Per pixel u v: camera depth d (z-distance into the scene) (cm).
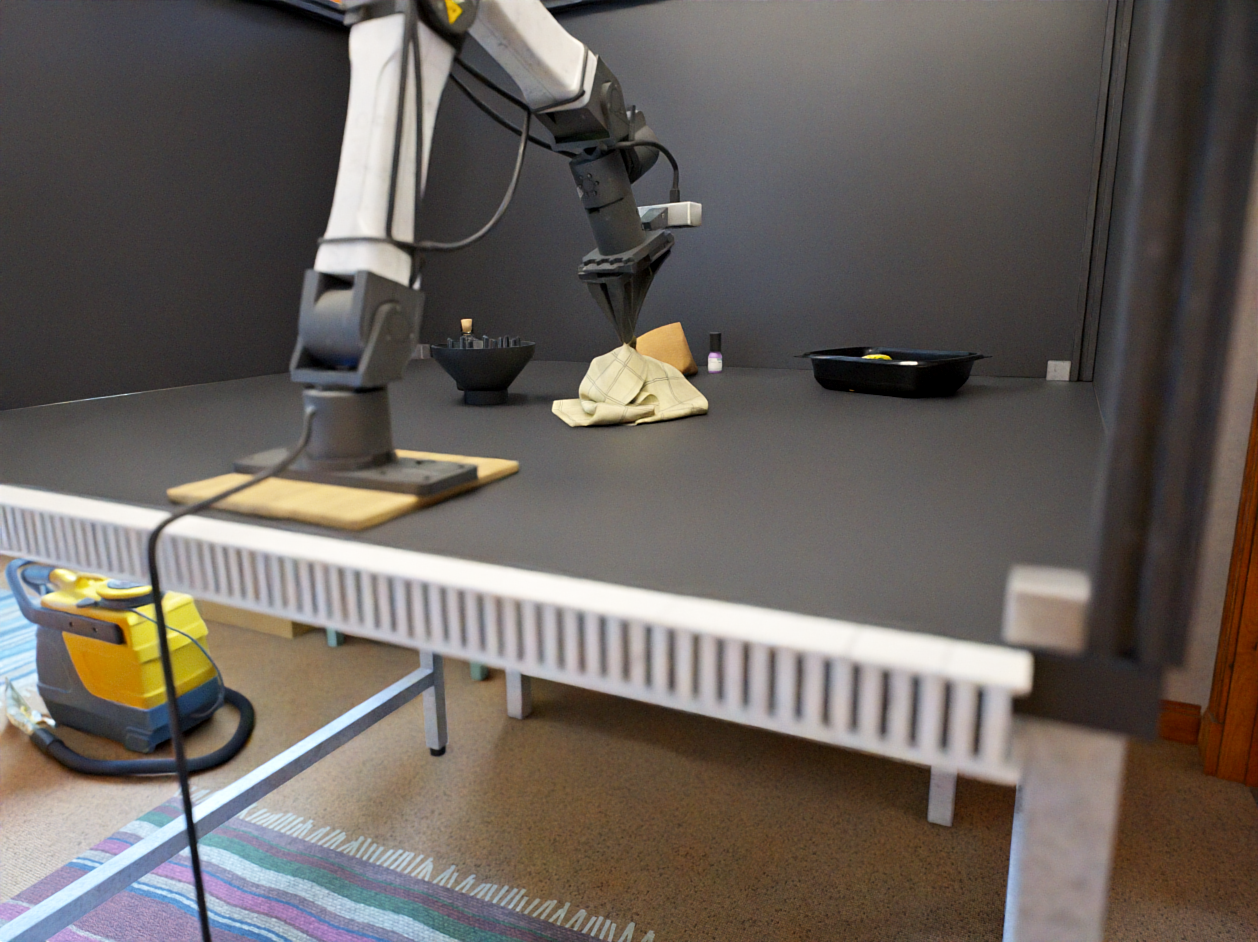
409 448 81.9
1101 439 80.5
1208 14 29.9
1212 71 29.7
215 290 137.9
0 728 211.1
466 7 66.1
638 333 155.1
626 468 71.7
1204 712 193.0
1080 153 118.7
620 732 204.4
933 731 35.9
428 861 160.1
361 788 183.6
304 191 152.1
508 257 164.3
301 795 181.4
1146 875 153.3
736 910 146.5
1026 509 57.4
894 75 127.3
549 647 44.3
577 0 144.2
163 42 126.5
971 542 50.6
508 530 54.6
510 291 165.6
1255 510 169.6
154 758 196.6
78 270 118.4
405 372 149.6
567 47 81.1
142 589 195.9
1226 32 29.2
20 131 110.4
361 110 64.3
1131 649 35.2
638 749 196.9
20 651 254.7
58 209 115.4
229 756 194.2
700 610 41.8
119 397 122.7
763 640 38.5
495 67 157.1
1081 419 91.4
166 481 69.9
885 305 134.6
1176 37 29.9
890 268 133.1
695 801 177.1
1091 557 36.3
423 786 183.9
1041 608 35.9
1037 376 126.9
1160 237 31.3
